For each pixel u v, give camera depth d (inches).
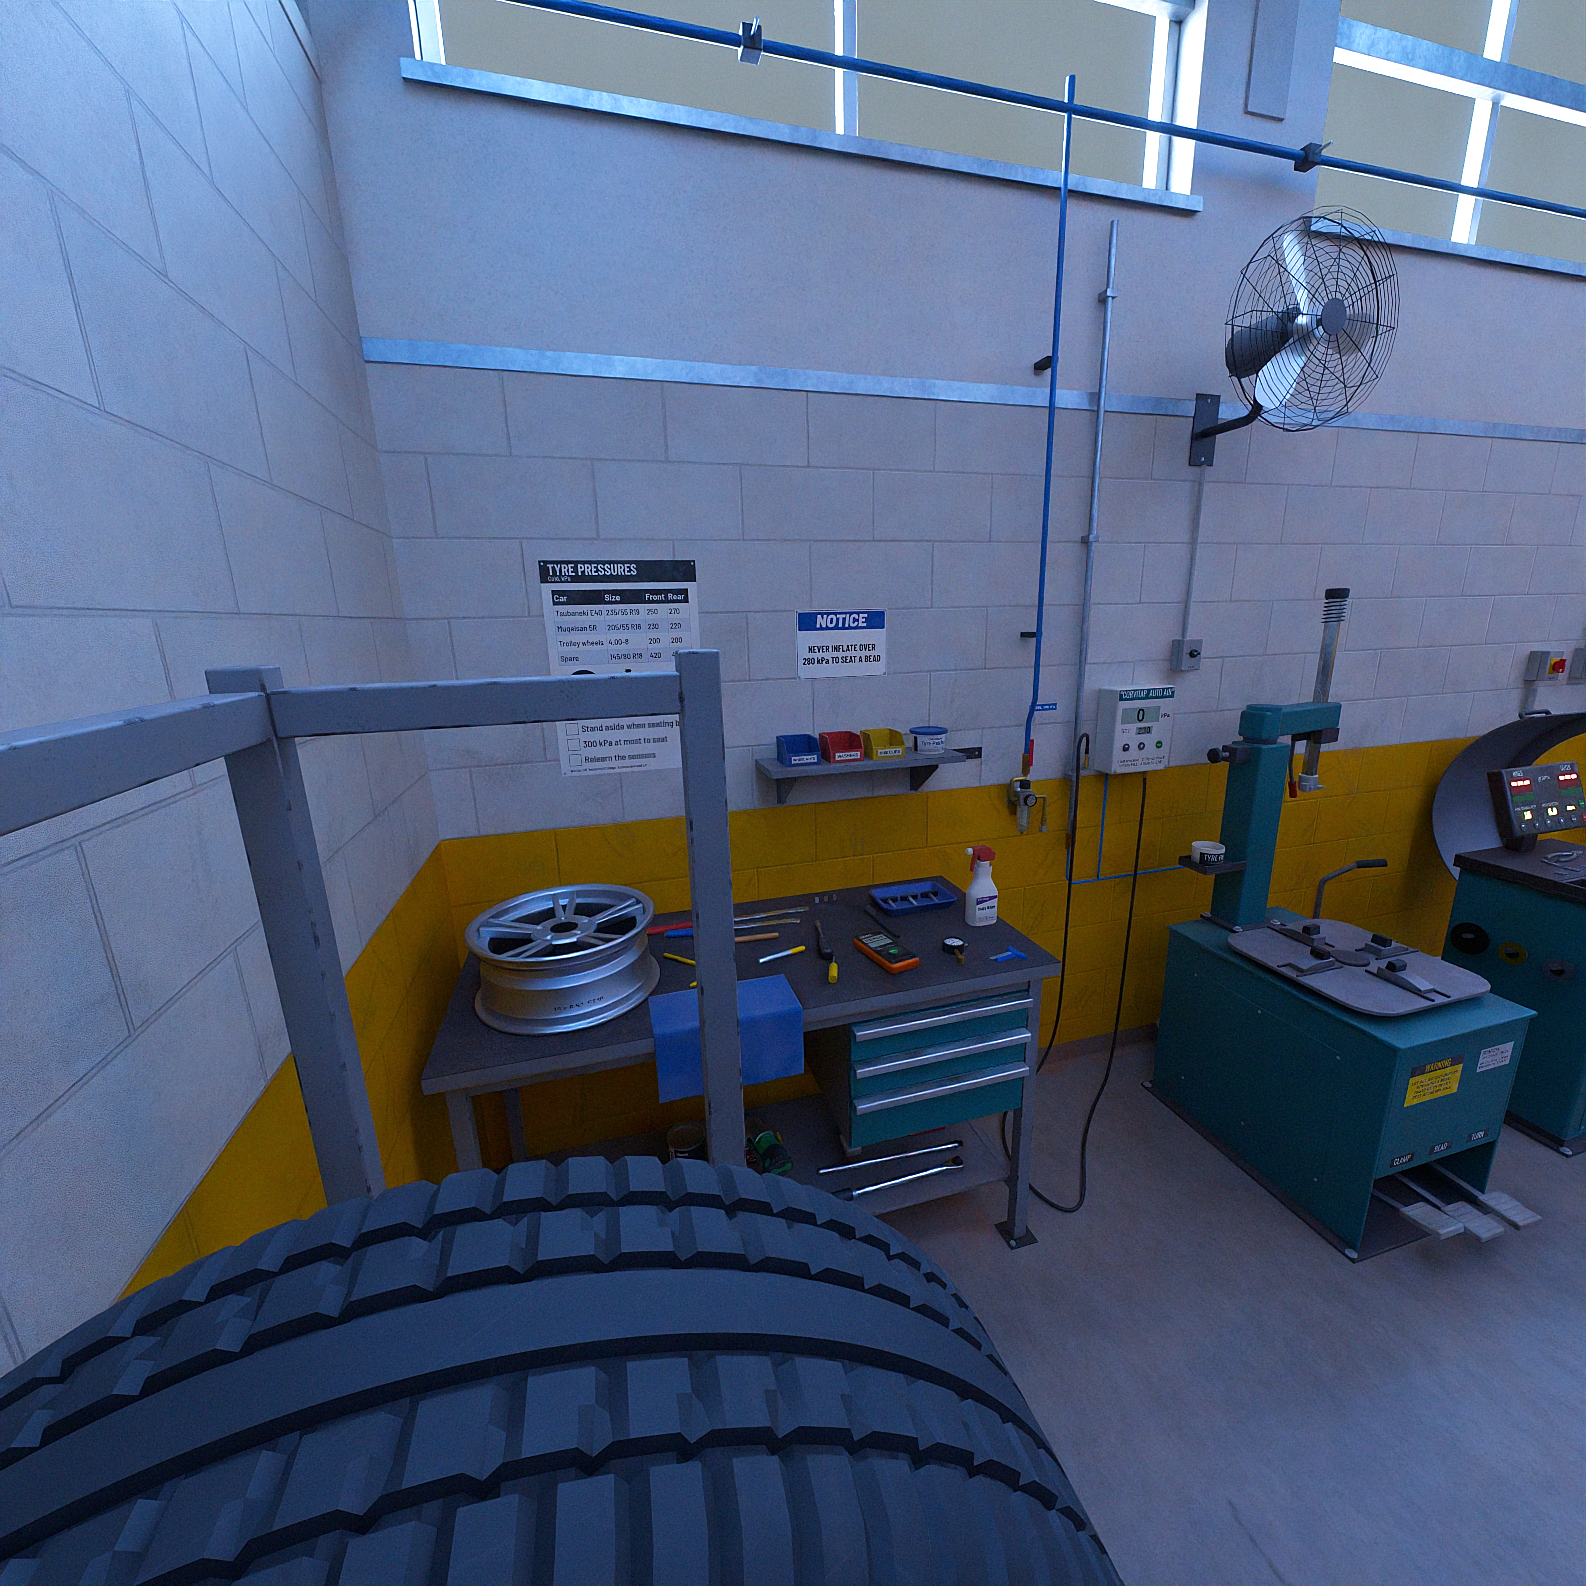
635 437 72.45
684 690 26.16
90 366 27.47
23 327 24.25
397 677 65.60
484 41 67.03
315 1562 7.46
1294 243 74.90
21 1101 21.28
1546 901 89.45
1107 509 89.97
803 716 84.59
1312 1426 60.53
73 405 26.32
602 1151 84.00
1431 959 83.53
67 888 23.84
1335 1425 60.56
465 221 64.36
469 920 78.78
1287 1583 50.84
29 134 25.39
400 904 60.03
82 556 26.04
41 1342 21.18
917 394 79.57
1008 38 80.14
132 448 29.59
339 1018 25.69
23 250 24.58
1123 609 94.08
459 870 77.24
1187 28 81.80
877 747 86.18
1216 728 103.34
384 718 23.52
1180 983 96.99
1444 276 96.67
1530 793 94.77
